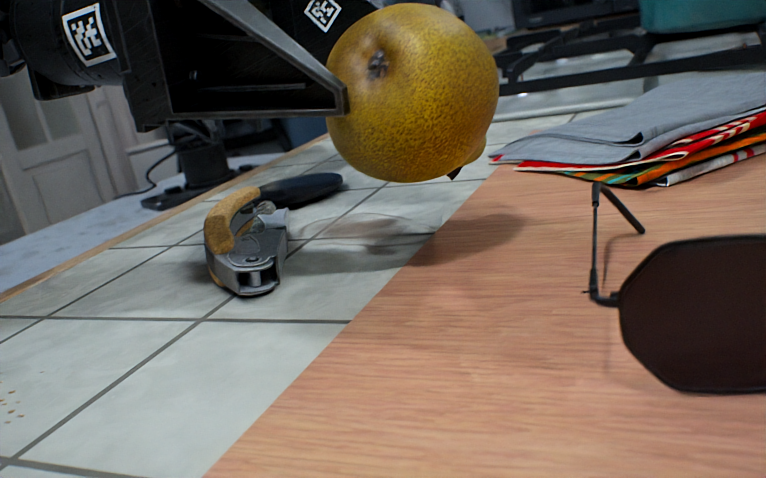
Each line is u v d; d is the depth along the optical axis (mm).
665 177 379
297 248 411
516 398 215
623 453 181
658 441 183
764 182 358
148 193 1082
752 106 431
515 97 756
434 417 213
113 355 312
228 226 396
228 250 366
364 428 215
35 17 353
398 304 300
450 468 189
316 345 281
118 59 310
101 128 4053
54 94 389
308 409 232
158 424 245
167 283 396
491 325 265
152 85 289
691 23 633
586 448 186
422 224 409
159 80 286
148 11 274
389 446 204
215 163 980
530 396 214
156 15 277
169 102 289
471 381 229
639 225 318
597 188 284
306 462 204
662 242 309
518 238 350
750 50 585
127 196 1093
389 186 513
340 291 333
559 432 194
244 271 339
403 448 201
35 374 309
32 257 831
